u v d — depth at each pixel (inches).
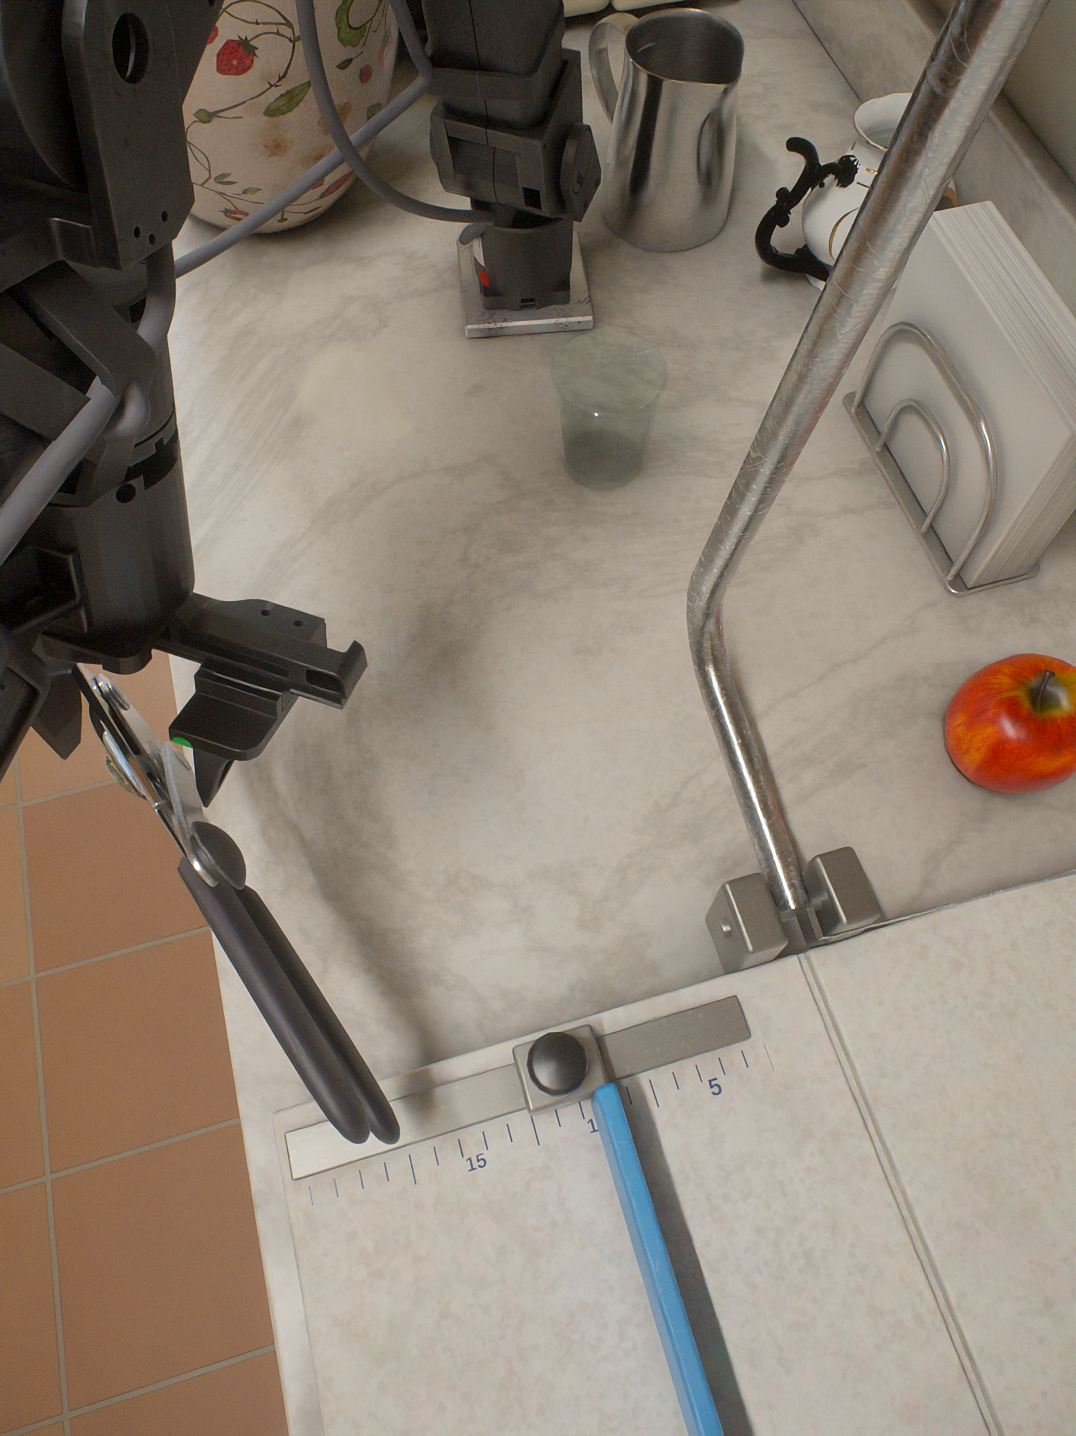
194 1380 45.98
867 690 21.40
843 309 10.46
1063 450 18.36
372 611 22.20
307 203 25.48
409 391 24.95
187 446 24.18
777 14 31.73
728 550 15.67
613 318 26.04
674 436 24.36
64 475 9.30
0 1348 46.49
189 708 13.24
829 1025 17.39
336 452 24.12
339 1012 18.49
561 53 20.33
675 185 25.45
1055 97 23.72
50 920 55.12
